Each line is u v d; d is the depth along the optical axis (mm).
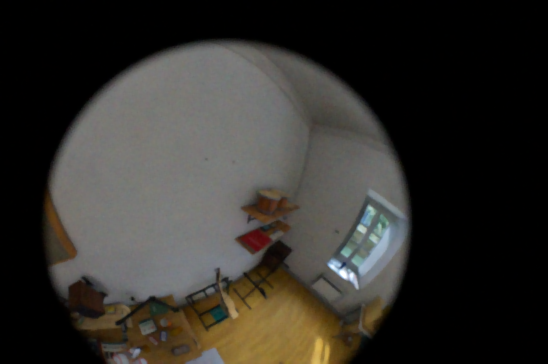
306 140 938
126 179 293
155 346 337
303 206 1474
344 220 893
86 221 201
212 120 361
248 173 694
